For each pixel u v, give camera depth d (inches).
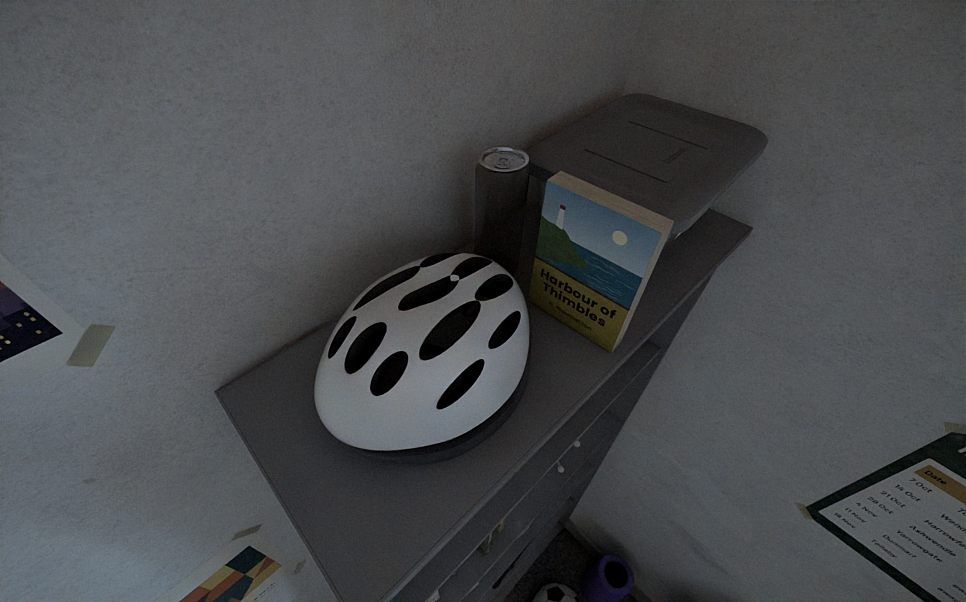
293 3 13.23
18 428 14.40
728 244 25.85
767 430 35.55
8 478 15.07
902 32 19.22
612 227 16.12
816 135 23.34
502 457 16.59
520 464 16.55
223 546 26.42
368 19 15.09
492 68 20.40
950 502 27.75
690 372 38.56
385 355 13.68
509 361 15.98
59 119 11.02
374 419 13.77
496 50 19.96
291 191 16.63
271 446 16.78
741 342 33.18
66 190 11.89
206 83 12.80
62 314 13.43
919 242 22.42
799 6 21.26
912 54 19.33
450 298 15.67
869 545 33.87
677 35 25.84
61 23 10.15
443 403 14.85
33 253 12.14
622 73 28.73
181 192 13.94
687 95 27.11
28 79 10.27
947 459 26.61
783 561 42.00
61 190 11.81
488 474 16.13
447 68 18.59
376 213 20.29
